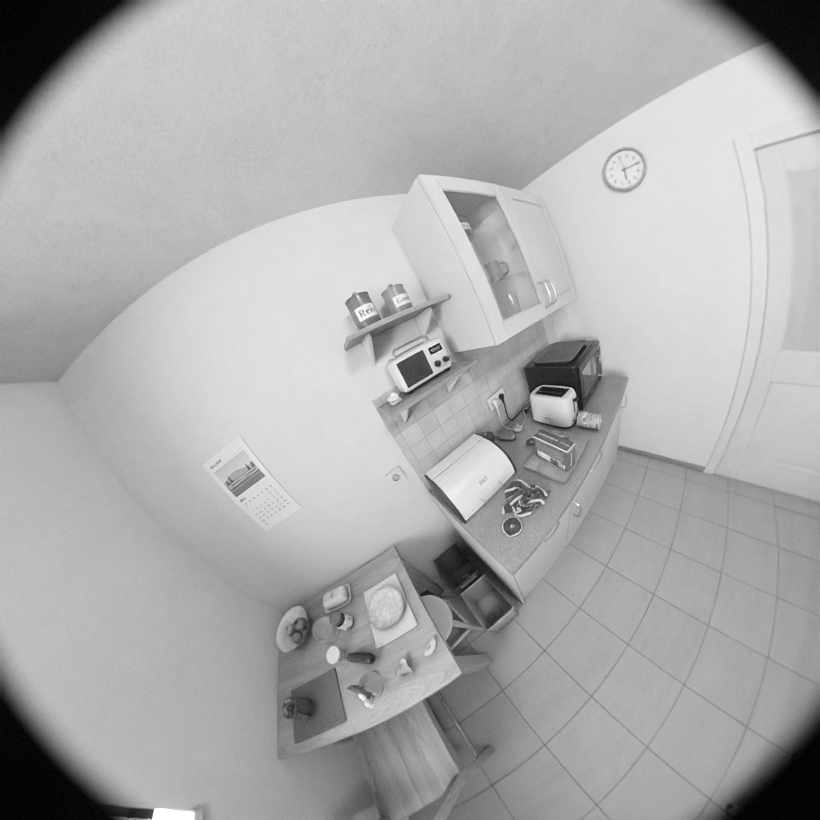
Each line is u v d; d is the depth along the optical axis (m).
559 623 0.646
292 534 0.720
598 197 0.561
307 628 0.552
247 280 0.494
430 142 0.396
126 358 0.293
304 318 0.632
